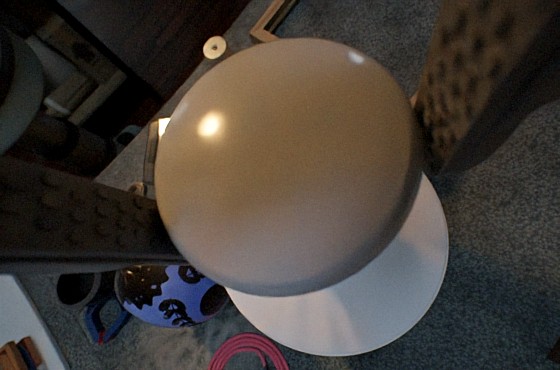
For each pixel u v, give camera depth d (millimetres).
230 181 54
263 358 280
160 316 216
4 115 489
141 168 394
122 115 1636
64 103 1306
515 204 266
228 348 292
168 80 1621
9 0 1316
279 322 164
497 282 253
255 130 55
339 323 153
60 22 1150
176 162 62
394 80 57
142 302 216
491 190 273
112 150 776
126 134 1244
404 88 324
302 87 56
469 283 257
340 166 50
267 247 51
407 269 152
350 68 58
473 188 277
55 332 354
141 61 1713
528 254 254
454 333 251
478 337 247
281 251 50
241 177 53
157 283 214
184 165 60
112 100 1386
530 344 239
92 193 54
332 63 59
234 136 56
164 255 65
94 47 1257
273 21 390
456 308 255
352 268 50
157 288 213
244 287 54
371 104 54
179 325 222
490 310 249
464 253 264
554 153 271
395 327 150
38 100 525
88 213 51
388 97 55
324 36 373
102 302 342
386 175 50
